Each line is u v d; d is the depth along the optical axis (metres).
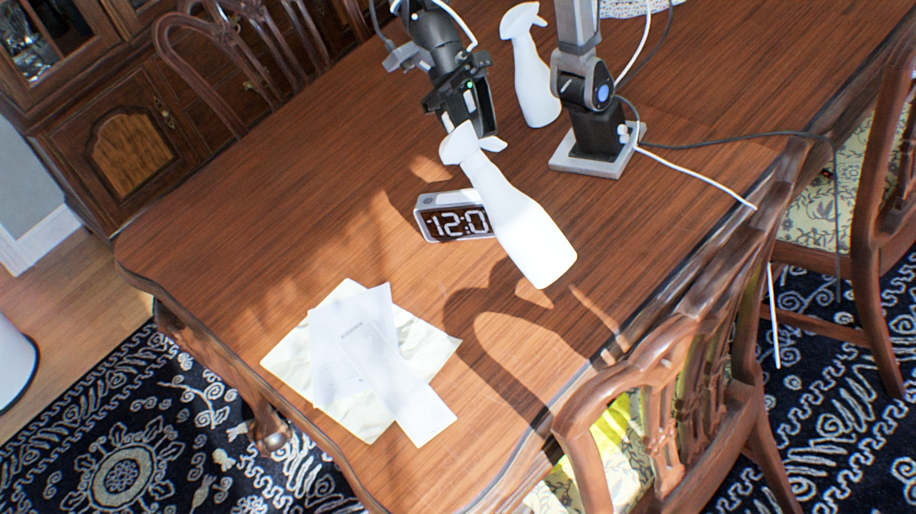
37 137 2.785
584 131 1.560
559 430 1.056
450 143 1.161
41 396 2.854
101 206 3.009
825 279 2.230
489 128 1.191
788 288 2.248
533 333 1.385
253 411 2.292
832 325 1.935
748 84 1.624
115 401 2.723
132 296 3.061
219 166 1.976
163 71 2.978
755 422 1.677
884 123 1.429
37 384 2.901
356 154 1.846
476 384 1.352
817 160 1.618
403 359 1.427
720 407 1.499
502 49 1.946
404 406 1.358
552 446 1.370
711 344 1.349
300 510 2.246
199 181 1.961
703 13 1.815
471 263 1.530
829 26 1.667
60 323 3.086
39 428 2.746
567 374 1.313
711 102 1.622
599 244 1.469
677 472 1.463
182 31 2.980
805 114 1.526
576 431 1.037
